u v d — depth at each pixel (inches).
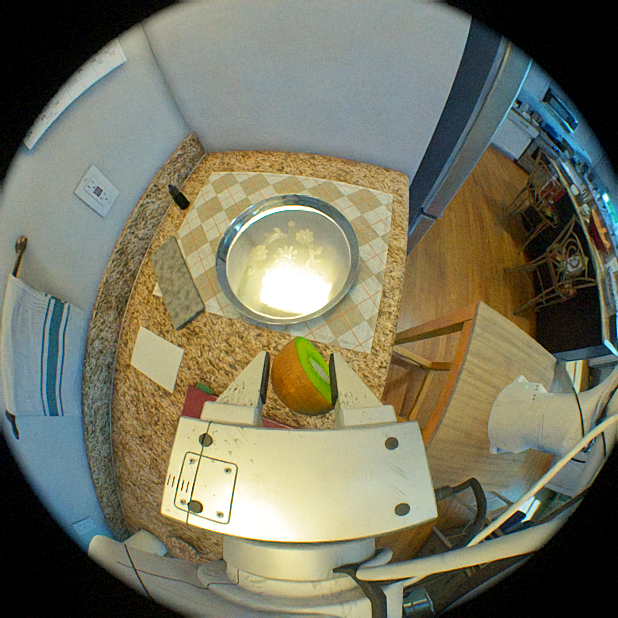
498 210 59.11
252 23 4.46
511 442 9.04
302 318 15.30
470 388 12.85
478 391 12.73
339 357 5.48
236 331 15.90
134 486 12.27
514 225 57.61
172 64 7.00
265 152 20.23
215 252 17.41
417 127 12.94
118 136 8.84
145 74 6.11
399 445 2.98
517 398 10.38
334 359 5.42
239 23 4.20
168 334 16.03
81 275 10.86
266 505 2.17
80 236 9.72
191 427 3.01
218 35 5.12
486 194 60.88
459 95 8.39
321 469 2.70
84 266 11.01
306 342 6.30
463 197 60.12
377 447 2.98
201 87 11.11
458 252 55.16
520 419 8.86
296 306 16.06
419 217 27.35
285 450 2.93
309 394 4.79
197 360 15.49
